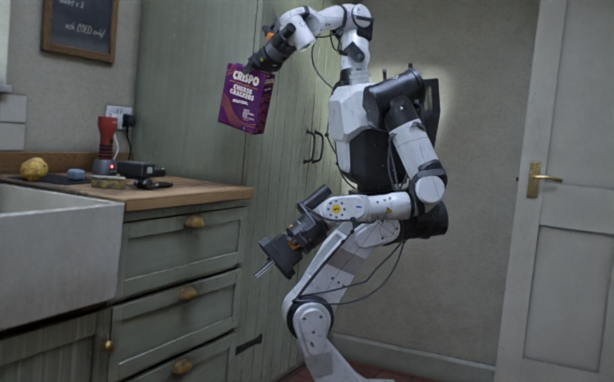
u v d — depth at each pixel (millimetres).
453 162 3374
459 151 3361
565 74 2989
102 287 1869
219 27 2658
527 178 3050
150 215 2080
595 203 2960
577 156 2988
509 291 3099
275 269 2973
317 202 1865
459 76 3345
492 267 3326
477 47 3307
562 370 3038
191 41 2707
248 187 2594
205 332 2460
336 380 2198
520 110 3247
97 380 1948
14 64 2247
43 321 1760
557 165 3018
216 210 2434
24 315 1625
